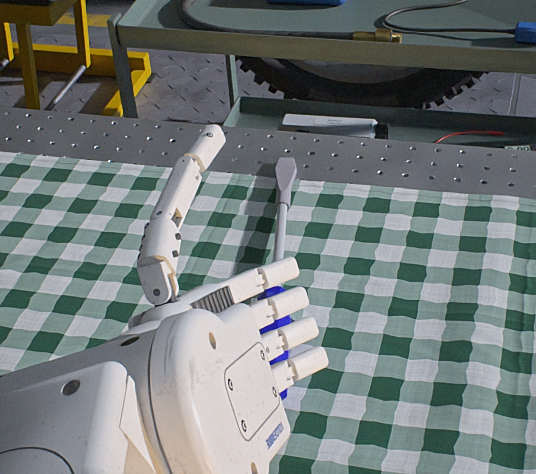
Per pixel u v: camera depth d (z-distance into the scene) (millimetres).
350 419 778
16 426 363
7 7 2058
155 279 521
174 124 1138
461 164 1044
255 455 418
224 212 998
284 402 795
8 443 358
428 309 870
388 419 776
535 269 905
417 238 949
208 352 402
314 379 813
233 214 995
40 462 344
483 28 1144
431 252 932
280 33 1165
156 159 1083
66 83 2322
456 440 752
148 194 1030
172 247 536
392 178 1031
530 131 1584
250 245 955
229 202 1011
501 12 1198
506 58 1079
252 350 455
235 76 1650
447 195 1000
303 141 1096
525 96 2267
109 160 1087
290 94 2095
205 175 1052
